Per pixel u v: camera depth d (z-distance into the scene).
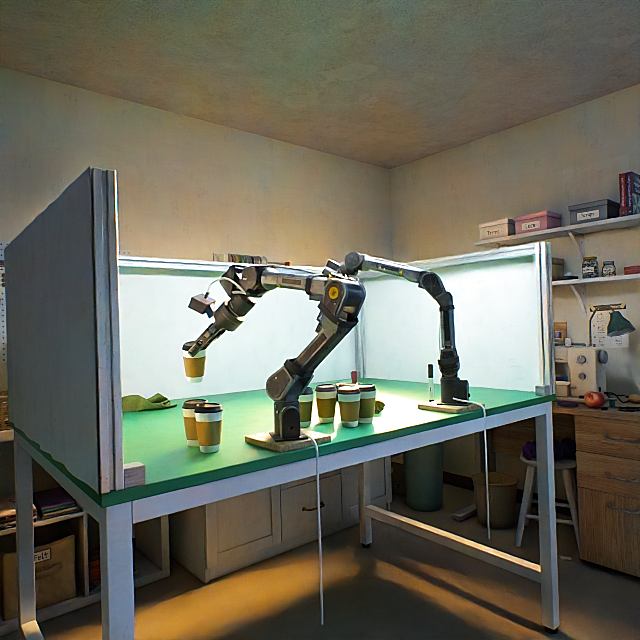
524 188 3.225
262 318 2.371
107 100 2.668
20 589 1.675
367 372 2.718
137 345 2.000
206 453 1.155
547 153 3.109
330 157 3.682
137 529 2.652
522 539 2.722
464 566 2.440
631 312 2.769
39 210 2.446
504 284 2.084
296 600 2.182
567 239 3.025
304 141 3.418
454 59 2.412
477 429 1.614
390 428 1.371
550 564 1.891
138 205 2.759
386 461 3.134
